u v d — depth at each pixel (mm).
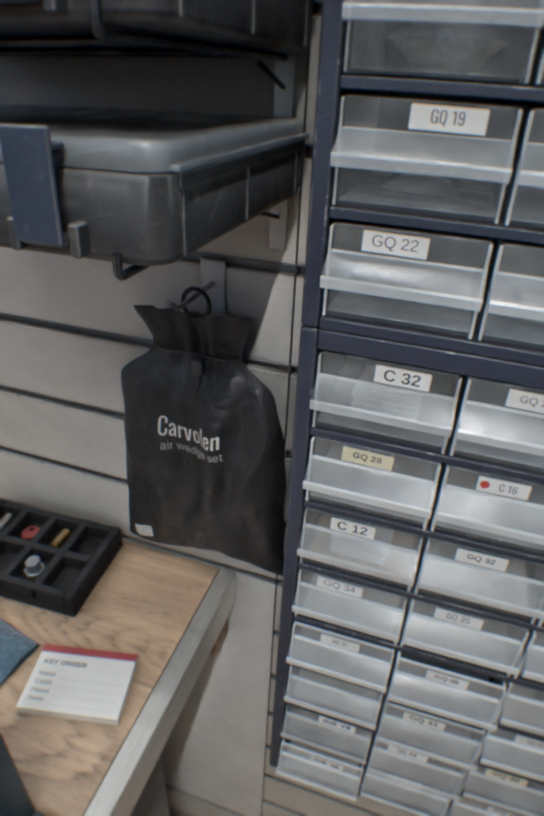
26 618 644
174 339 525
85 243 262
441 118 279
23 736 526
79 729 536
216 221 301
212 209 293
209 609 669
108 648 616
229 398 521
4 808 413
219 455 542
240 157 311
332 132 296
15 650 593
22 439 730
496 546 392
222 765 991
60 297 597
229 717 900
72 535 718
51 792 484
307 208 468
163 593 686
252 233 494
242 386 519
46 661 586
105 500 734
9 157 243
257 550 605
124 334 593
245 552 610
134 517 642
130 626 643
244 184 329
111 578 703
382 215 309
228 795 1045
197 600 679
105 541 711
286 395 565
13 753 512
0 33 266
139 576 708
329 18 270
